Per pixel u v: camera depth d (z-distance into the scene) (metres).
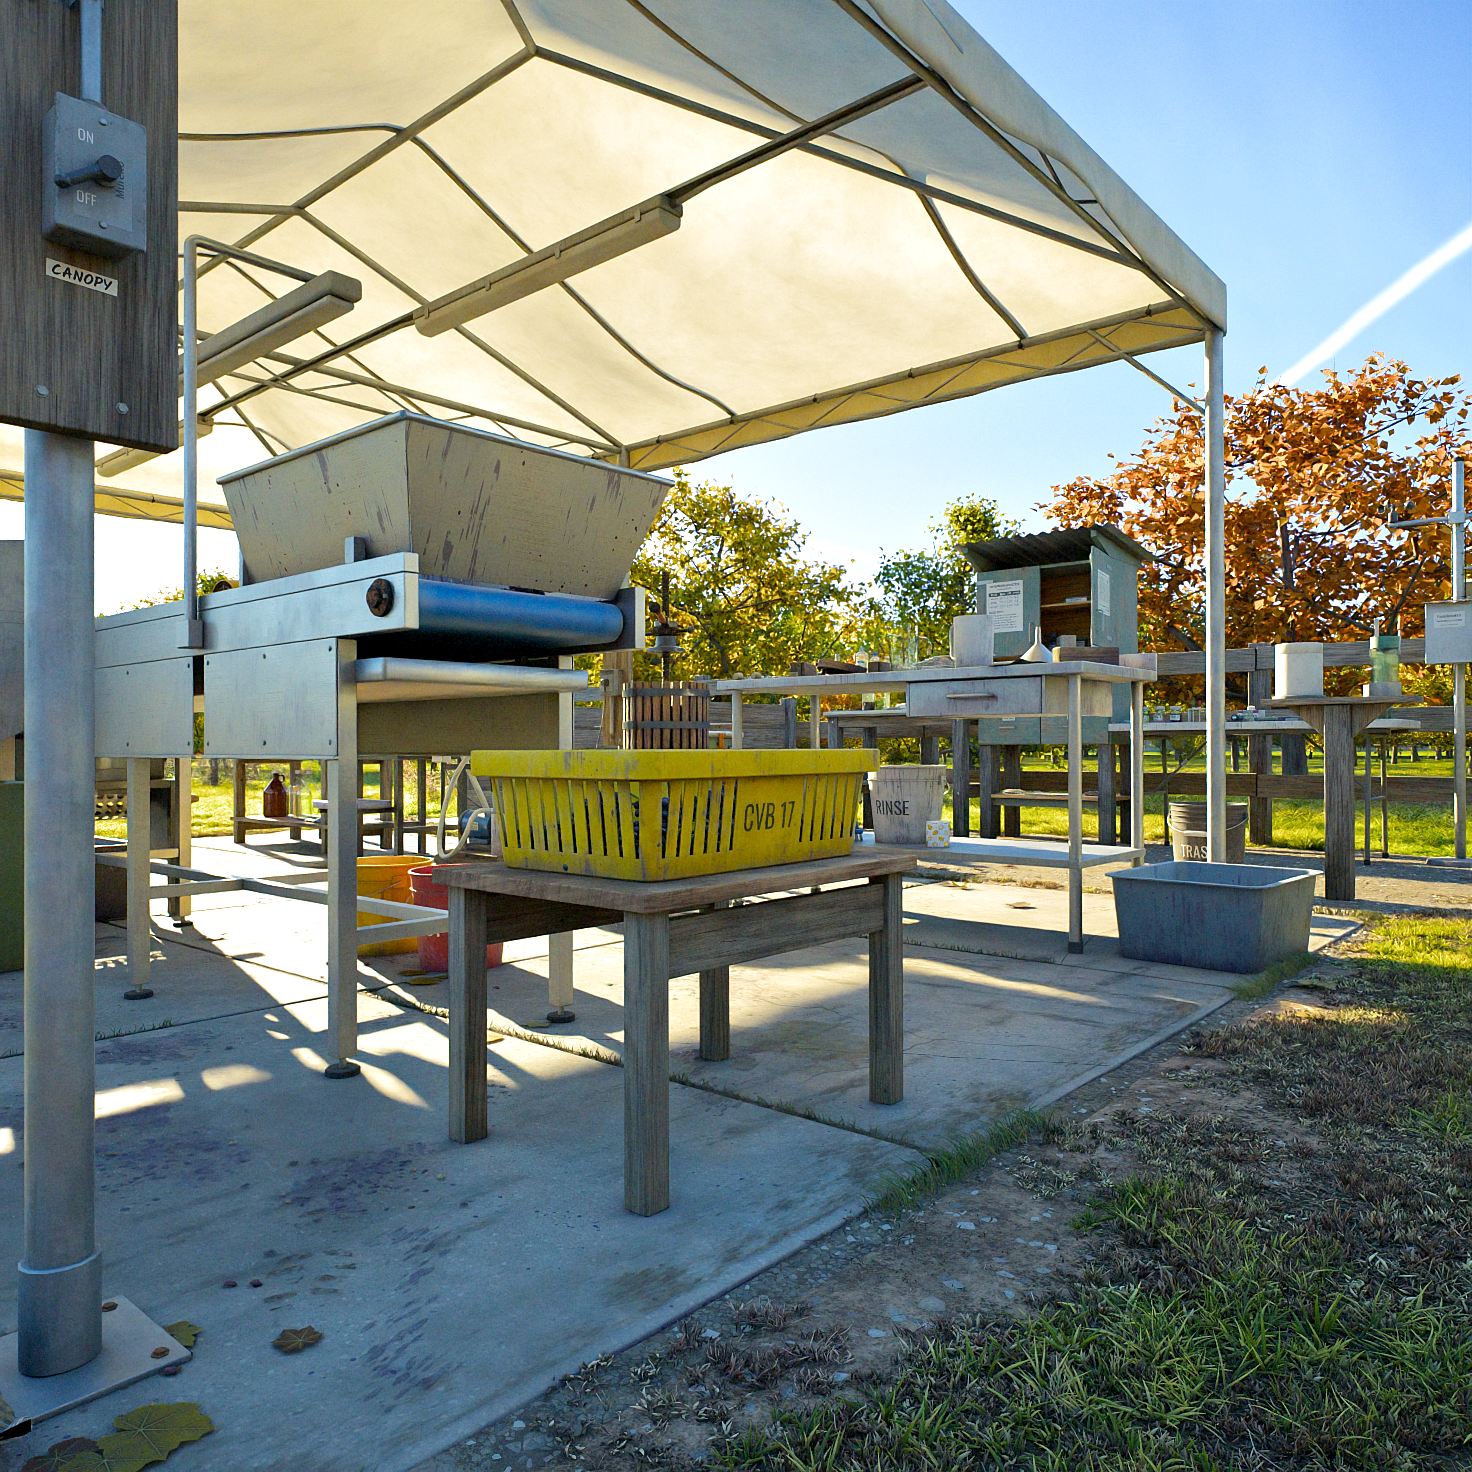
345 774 2.032
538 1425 0.984
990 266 3.929
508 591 2.097
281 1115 1.816
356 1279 1.255
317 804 5.730
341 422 6.083
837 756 1.785
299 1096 1.914
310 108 3.441
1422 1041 2.204
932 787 3.772
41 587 1.057
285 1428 0.980
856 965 3.042
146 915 2.680
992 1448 0.940
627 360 4.870
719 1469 0.918
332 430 6.201
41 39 1.022
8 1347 1.101
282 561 2.203
